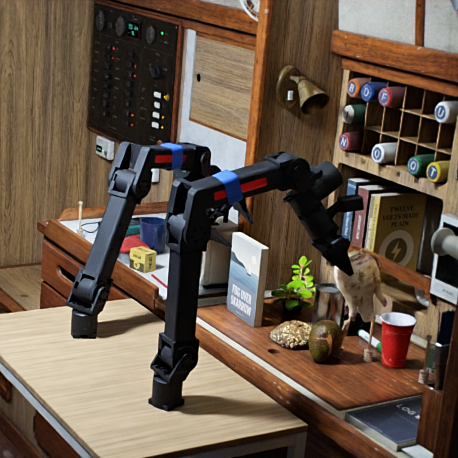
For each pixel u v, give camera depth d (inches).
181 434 83.94
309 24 108.77
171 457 81.37
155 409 87.72
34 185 160.25
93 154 161.68
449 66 97.15
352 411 87.60
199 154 107.54
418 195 113.70
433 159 104.06
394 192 114.39
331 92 112.61
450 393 60.29
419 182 104.38
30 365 94.06
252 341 101.85
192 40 135.35
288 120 110.93
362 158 111.11
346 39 108.68
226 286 115.66
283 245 115.37
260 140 109.91
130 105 148.91
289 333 101.26
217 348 99.61
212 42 131.94
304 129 112.27
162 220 126.34
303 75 110.22
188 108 137.56
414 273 105.24
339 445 87.41
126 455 80.12
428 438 64.46
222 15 127.13
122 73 150.13
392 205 112.37
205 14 130.21
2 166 156.86
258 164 87.01
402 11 102.06
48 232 131.11
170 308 86.45
